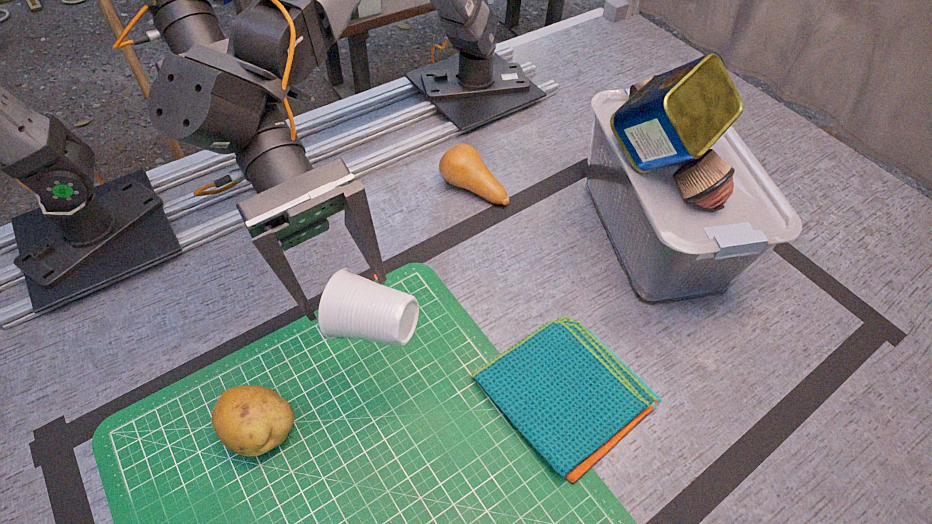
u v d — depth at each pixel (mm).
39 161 613
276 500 573
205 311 712
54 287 694
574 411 631
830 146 969
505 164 904
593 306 741
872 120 935
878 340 724
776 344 715
